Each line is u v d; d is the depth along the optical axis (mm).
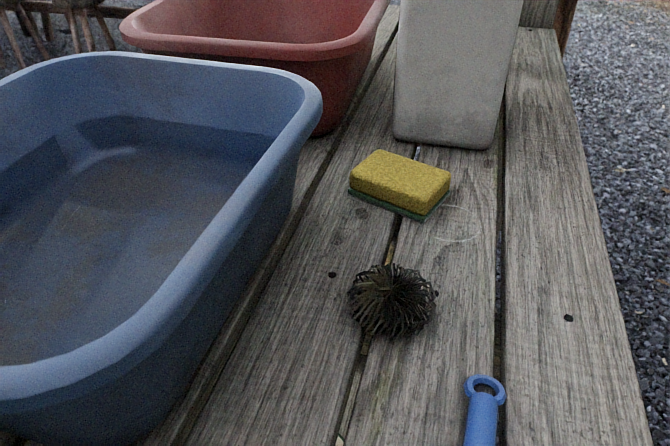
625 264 1634
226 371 363
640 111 2483
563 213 507
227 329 393
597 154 2175
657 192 1952
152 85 505
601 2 3994
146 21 620
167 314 238
